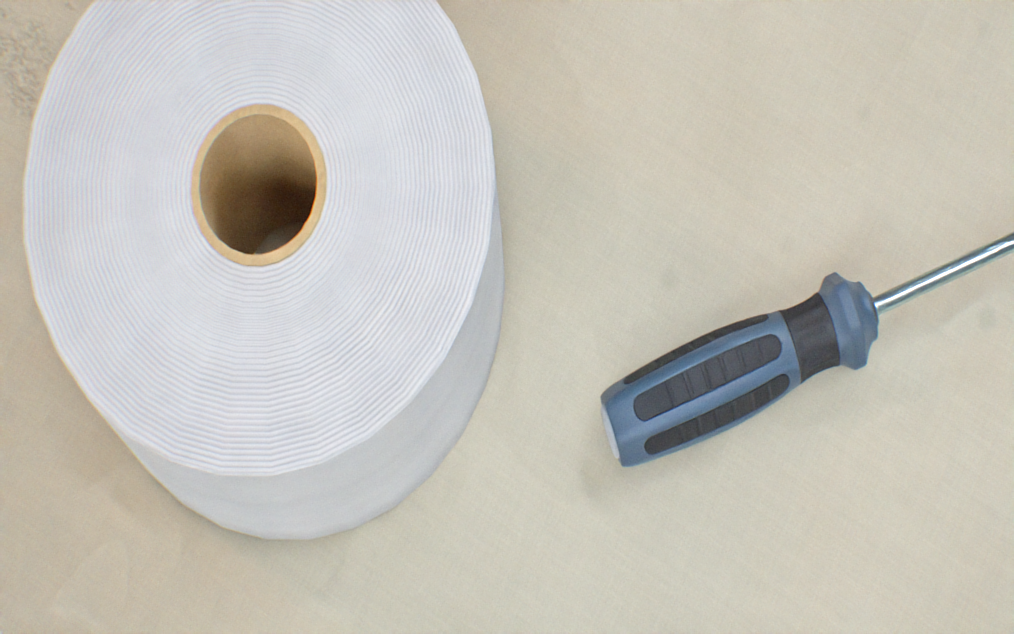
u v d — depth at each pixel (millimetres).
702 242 789
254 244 781
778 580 761
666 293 784
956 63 805
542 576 760
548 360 778
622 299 783
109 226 683
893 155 797
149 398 671
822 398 776
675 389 748
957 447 772
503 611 757
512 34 807
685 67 804
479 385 759
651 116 799
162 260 681
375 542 763
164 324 676
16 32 805
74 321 676
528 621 757
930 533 765
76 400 773
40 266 680
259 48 697
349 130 691
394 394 672
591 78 803
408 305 678
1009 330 782
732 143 797
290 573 760
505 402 774
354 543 763
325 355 674
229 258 681
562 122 799
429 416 706
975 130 799
